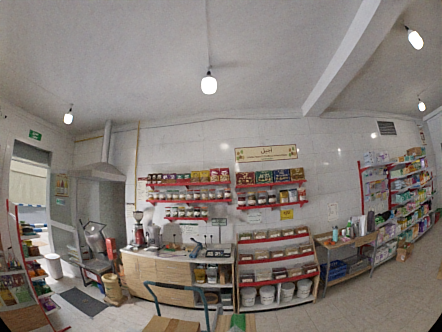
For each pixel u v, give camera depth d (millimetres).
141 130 2864
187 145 2699
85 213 2643
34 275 552
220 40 1330
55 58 978
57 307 608
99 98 1963
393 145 2253
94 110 2246
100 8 720
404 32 581
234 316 465
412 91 1439
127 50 1278
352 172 2297
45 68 1019
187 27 1149
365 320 644
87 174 1862
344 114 2526
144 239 2260
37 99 1438
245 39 1318
